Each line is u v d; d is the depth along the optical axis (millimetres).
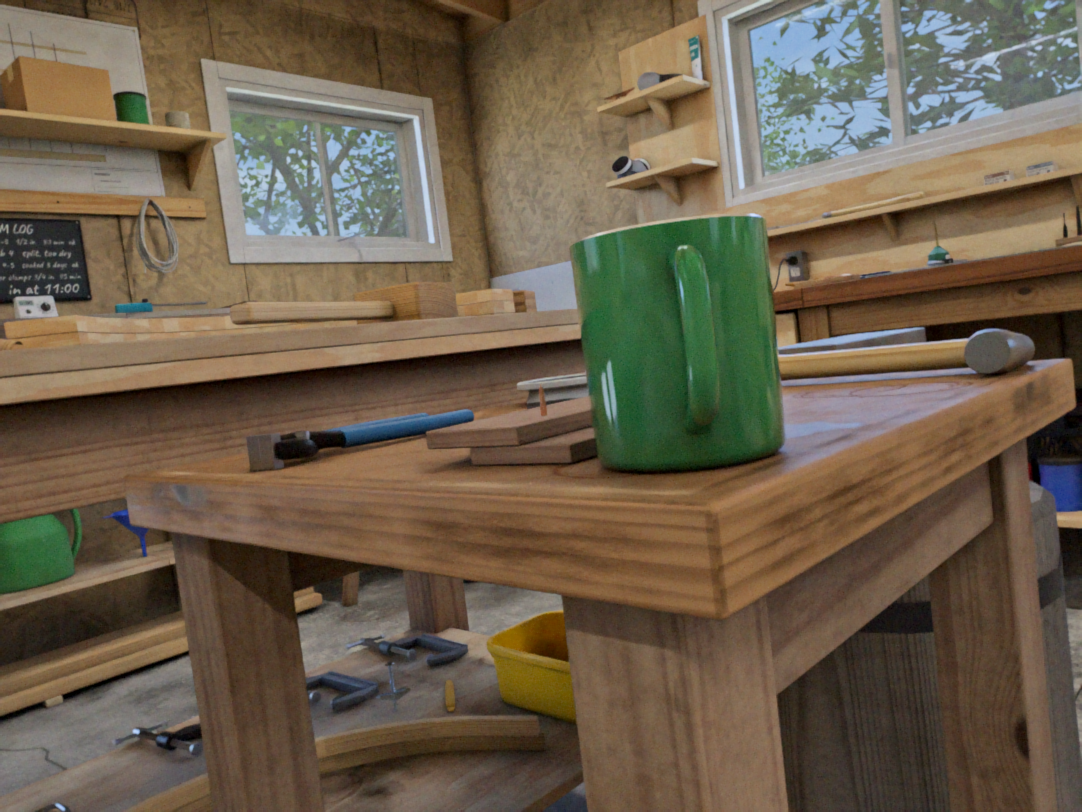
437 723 1150
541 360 1051
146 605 2888
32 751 1996
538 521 307
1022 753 596
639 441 320
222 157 3145
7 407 628
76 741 2024
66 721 2161
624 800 323
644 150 3387
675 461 314
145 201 2882
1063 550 2552
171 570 2954
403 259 3739
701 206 3238
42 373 601
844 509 320
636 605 279
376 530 381
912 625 791
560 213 3761
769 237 3002
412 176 3936
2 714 2207
